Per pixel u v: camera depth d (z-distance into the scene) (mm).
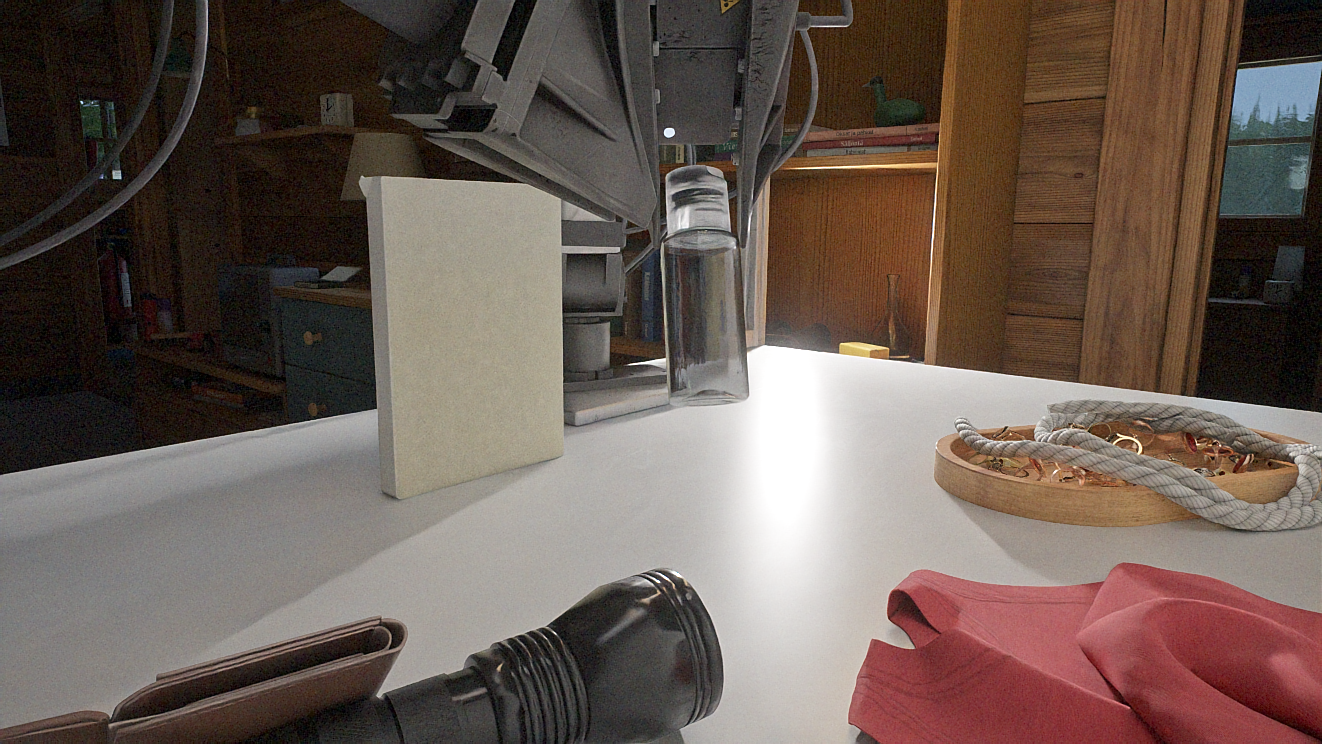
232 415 2717
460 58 248
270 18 3005
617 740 284
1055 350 1408
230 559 462
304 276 2393
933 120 1484
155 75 394
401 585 430
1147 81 1259
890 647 343
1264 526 514
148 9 4021
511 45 264
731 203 1788
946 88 1187
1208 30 1219
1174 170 1251
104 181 6111
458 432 589
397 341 544
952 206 1223
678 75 392
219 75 3284
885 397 907
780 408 848
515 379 622
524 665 273
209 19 3278
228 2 3199
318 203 2952
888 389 951
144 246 4088
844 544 491
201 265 4207
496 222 592
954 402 885
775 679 345
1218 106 1238
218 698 214
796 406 858
